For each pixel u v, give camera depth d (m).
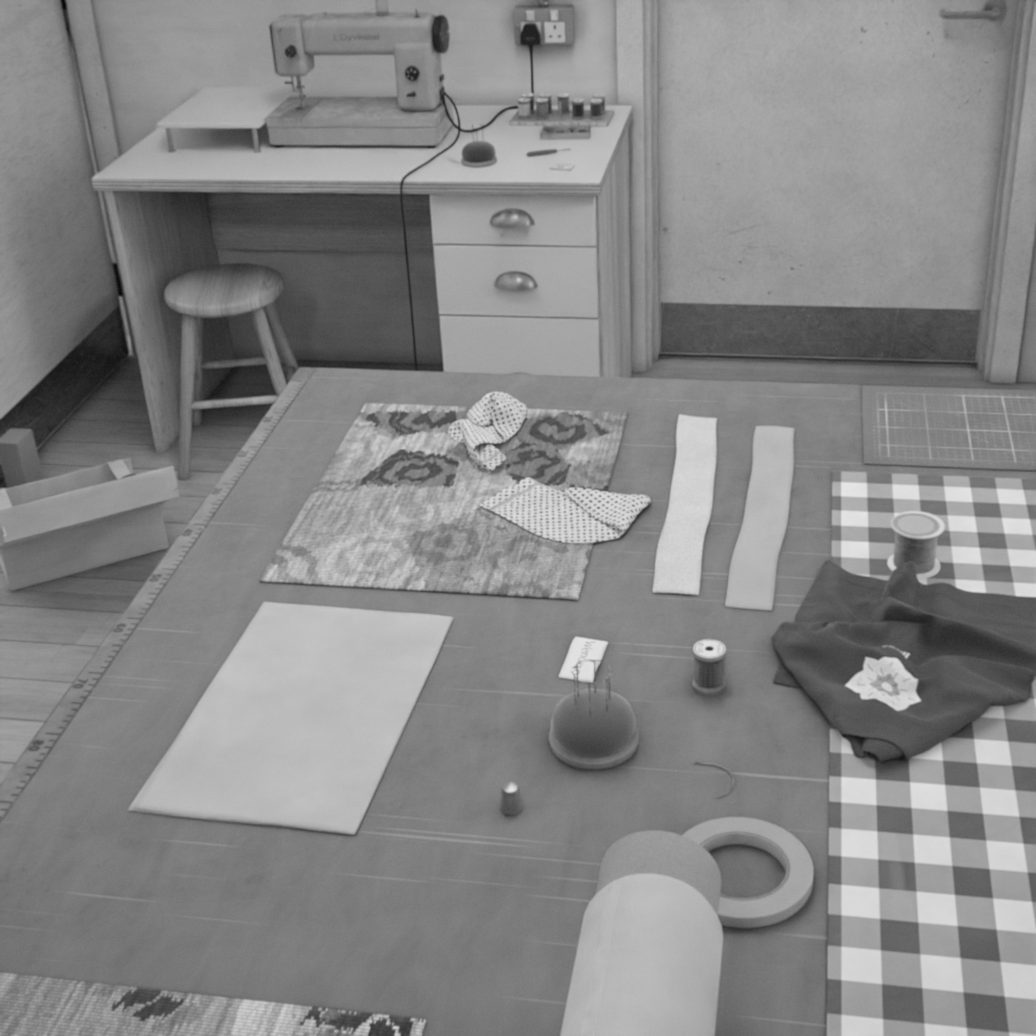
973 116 3.825
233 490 1.878
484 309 3.549
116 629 1.623
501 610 1.618
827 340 4.199
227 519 1.816
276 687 1.514
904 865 1.257
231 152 3.662
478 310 3.553
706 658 1.450
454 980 1.176
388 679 1.516
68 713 1.498
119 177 3.532
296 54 3.570
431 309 4.264
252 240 4.186
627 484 1.841
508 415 1.971
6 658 3.172
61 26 4.002
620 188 3.763
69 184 4.088
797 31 3.797
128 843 1.330
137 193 3.720
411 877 1.276
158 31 3.995
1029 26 3.603
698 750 1.401
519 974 1.178
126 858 1.314
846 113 3.877
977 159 3.877
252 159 3.603
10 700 3.043
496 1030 1.132
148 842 1.330
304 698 1.496
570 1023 0.975
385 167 3.496
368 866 1.290
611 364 3.757
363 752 1.419
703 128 3.963
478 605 1.628
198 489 3.770
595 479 1.851
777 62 3.844
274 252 4.261
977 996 1.135
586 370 3.582
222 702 1.495
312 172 3.491
